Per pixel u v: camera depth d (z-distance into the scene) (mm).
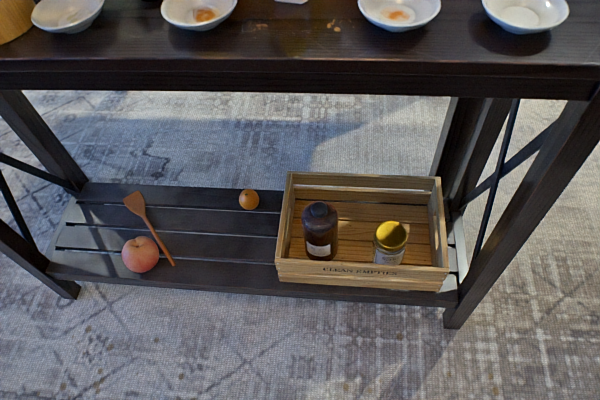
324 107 1487
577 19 425
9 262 1228
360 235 1003
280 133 1434
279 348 1045
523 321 1039
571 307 1049
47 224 1293
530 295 1074
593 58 392
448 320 996
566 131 483
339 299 968
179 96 1569
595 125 460
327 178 989
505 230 663
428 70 413
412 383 980
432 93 456
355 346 1035
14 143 1495
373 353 1024
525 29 392
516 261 1127
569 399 935
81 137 1488
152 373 1030
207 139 1441
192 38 447
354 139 1399
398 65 412
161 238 1046
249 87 475
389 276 873
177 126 1485
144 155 1421
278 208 1071
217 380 1012
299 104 1504
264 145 1409
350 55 415
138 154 1425
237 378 1012
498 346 1011
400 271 849
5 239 890
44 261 1013
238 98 1541
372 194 1023
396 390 974
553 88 433
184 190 1122
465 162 913
